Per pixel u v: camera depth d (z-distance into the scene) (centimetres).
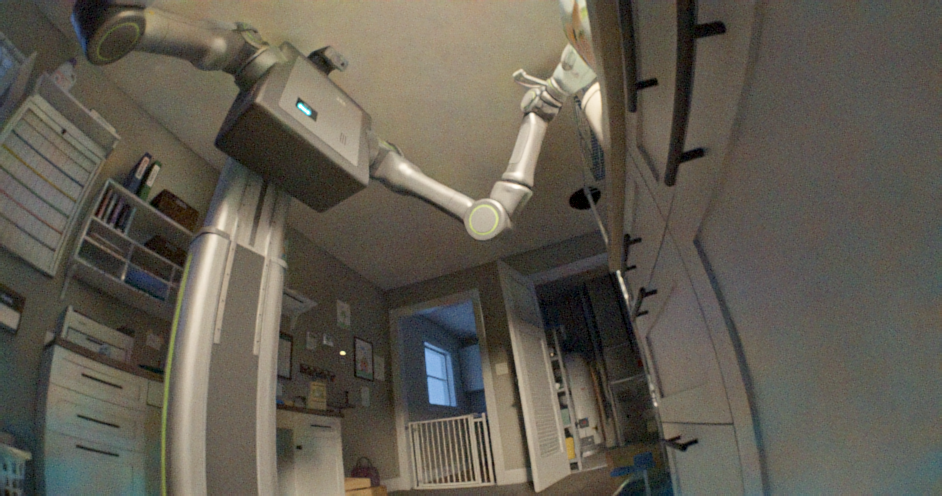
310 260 325.0
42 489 43.5
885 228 7.3
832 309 12.3
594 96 67.5
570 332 527.4
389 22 167.0
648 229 53.5
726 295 28.8
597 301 475.2
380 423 341.7
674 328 50.4
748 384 24.7
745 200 21.5
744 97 16.8
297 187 83.4
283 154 73.6
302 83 75.7
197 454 43.3
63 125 109.9
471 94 215.5
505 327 367.4
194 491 39.1
